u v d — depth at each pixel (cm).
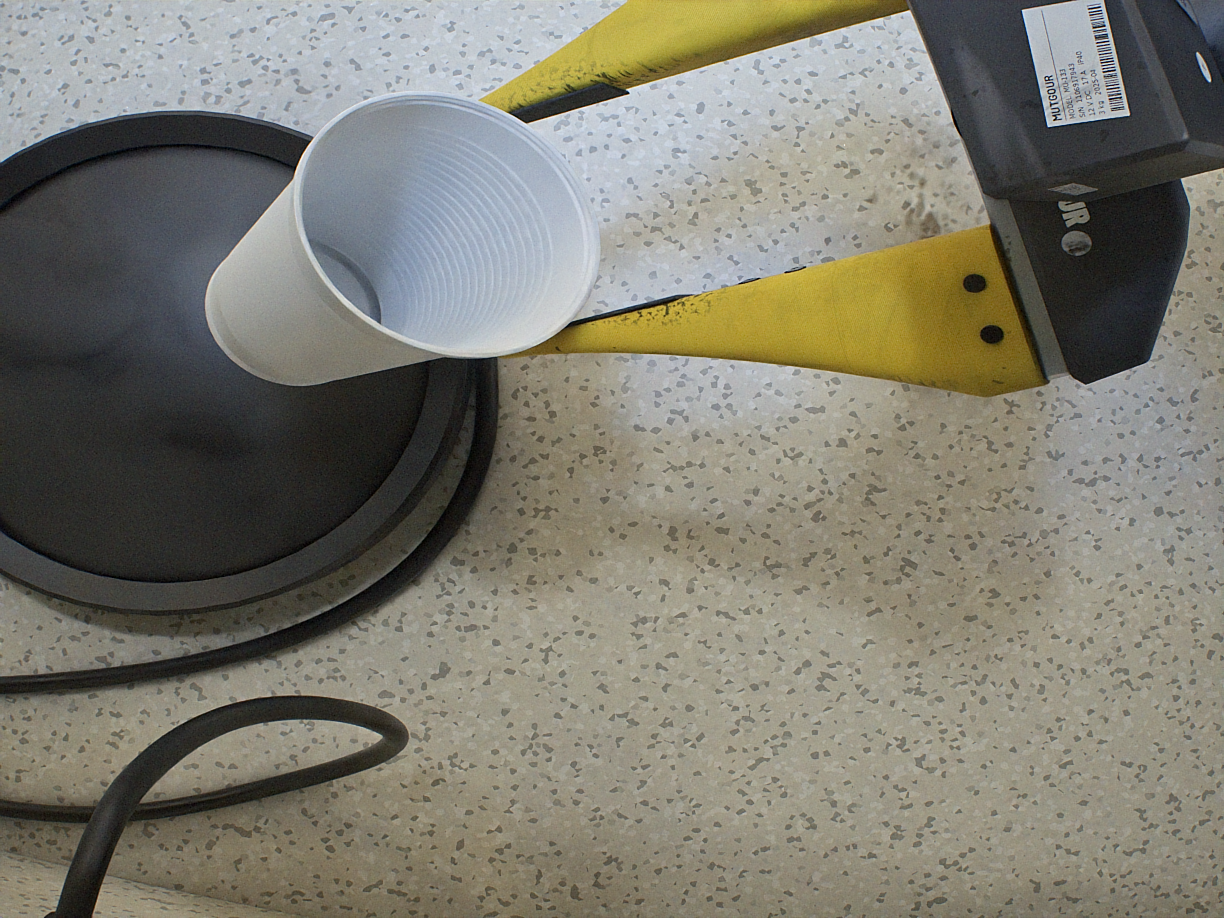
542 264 33.7
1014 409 45.2
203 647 44.9
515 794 44.7
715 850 44.6
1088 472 45.2
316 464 43.5
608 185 45.5
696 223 45.4
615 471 45.1
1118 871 44.6
